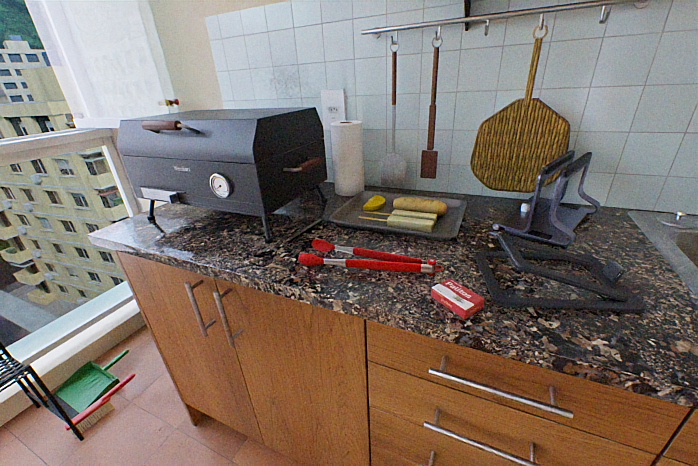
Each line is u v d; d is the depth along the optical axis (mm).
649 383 366
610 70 691
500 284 540
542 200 822
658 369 373
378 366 621
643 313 458
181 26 1127
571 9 649
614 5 646
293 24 946
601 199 803
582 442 491
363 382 664
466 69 807
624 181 767
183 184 763
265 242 732
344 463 859
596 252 614
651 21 634
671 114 680
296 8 922
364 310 515
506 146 787
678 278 526
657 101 681
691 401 354
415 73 862
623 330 431
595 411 458
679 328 428
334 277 589
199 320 769
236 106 1166
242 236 772
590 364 387
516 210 776
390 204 897
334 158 958
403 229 706
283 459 1139
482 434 579
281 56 1006
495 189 842
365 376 653
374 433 731
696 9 601
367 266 594
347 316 597
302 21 930
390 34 846
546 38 714
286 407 861
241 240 752
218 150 665
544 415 500
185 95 1259
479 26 757
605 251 615
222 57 1101
